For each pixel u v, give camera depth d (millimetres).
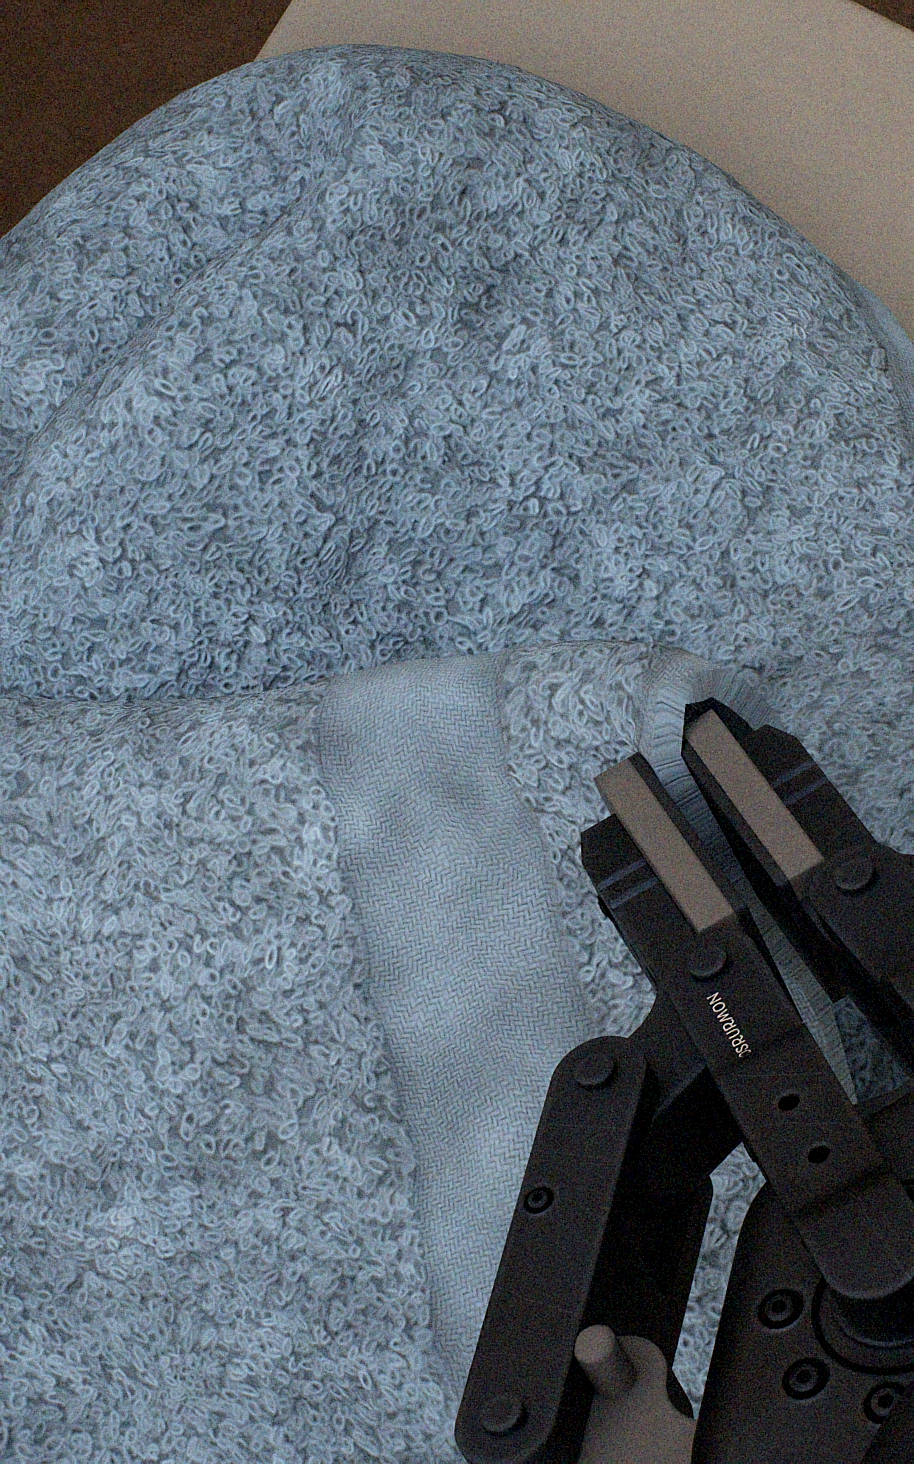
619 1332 422
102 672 549
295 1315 521
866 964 434
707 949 443
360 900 511
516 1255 423
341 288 546
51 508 548
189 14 1447
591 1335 410
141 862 521
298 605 549
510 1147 507
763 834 457
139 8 1447
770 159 615
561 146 565
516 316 555
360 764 508
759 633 544
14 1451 535
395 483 550
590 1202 424
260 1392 526
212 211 569
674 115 617
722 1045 433
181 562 546
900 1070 503
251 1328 525
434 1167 510
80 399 550
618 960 498
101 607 548
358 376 547
